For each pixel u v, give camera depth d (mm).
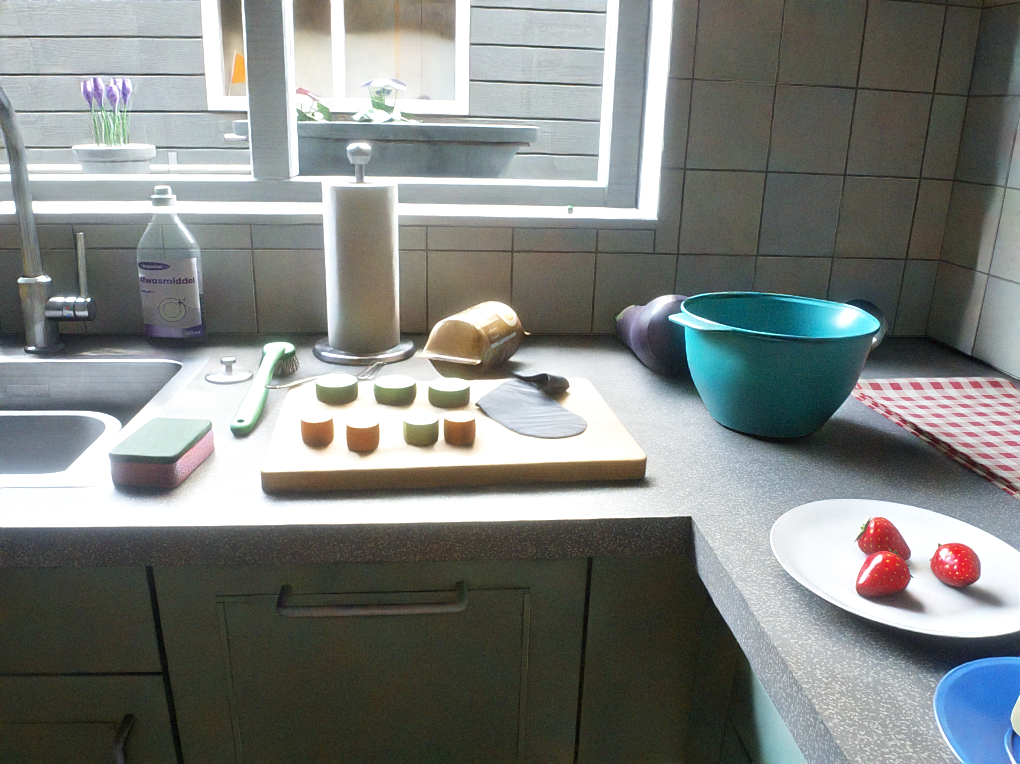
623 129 1295
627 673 790
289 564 713
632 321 1118
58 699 737
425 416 780
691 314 850
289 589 715
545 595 750
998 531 676
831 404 829
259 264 1183
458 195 1304
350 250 1047
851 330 905
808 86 1178
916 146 1222
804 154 1210
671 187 1207
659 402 972
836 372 802
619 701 801
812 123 1195
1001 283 1145
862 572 569
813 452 835
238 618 726
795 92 1178
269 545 661
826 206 1240
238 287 1191
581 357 1147
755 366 805
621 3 1231
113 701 743
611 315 1263
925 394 1001
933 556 581
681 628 779
